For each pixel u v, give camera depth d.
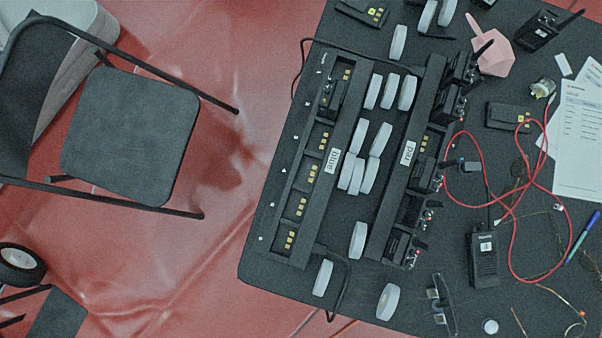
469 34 0.898
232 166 1.594
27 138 0.982
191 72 1.634
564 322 0.831
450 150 0.830
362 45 0.900
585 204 0.856
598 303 0.833
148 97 1.170
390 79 0.816
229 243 1.566
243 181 1.587
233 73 1.629
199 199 1.584
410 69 0.850
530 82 0.885
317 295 0.800
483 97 0.884
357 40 0.901
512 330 0.833
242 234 1.568
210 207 1.580
